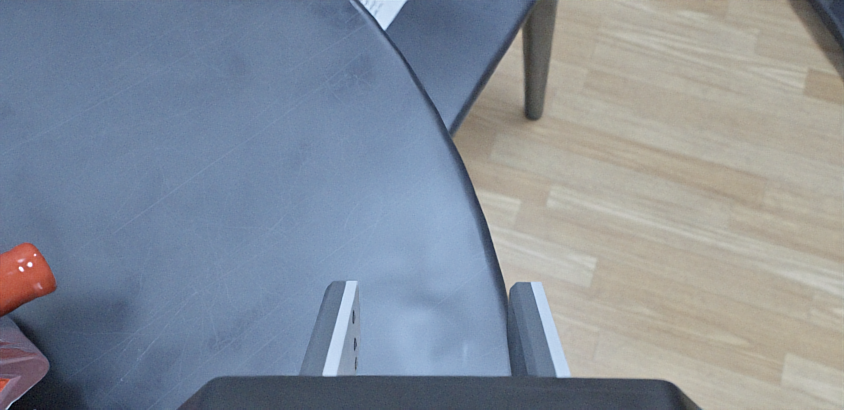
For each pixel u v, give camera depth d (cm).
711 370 103.6
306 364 16.7
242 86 35.4
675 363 103.9
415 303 32.1
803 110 115.3
